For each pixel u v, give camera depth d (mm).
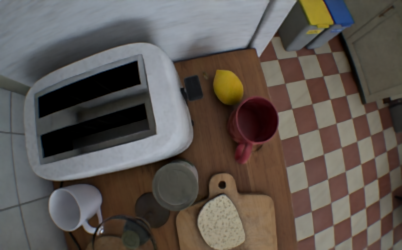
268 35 390
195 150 398
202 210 352
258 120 402
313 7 979
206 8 270
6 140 277
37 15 179
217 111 409
